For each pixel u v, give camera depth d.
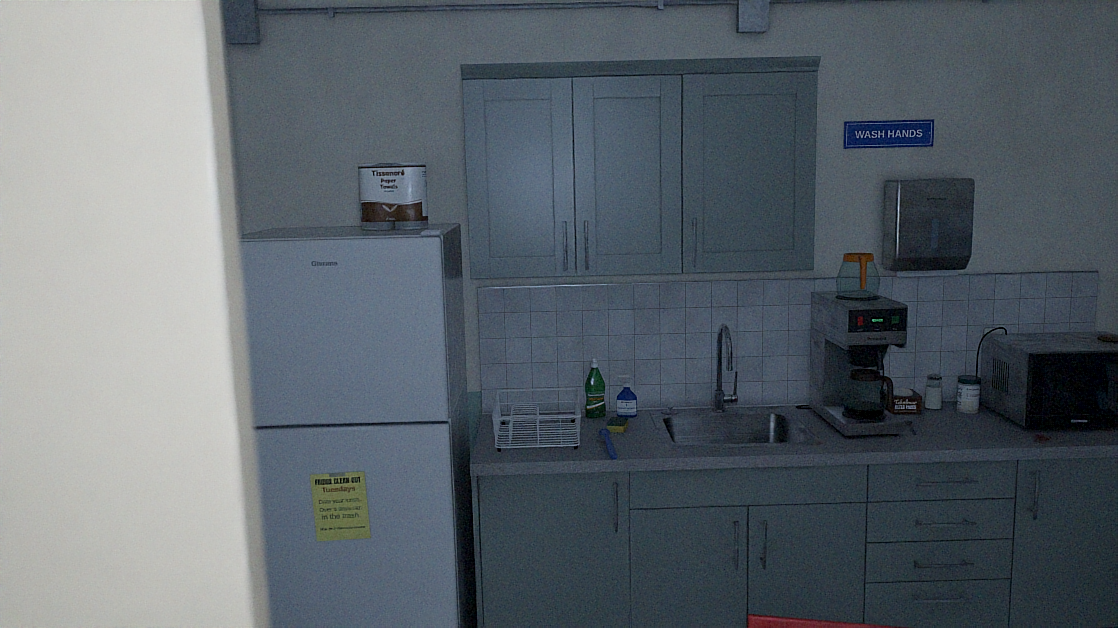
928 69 3.377
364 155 3.387
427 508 2.846
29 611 0.697
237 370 0.685
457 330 3.159
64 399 0.671
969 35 3.361
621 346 3.511
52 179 0.646
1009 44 3.368
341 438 2.805
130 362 0.667
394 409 2.794
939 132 3.414
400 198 3.039
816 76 3.047
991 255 3.492
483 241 3.113
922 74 3.380
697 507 3.019
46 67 0.634
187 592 0.696
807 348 3.527
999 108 3.405
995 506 3.036
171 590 0.696
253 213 3.413
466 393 3.436
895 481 3.015
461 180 3.408
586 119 3.055
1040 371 3.091
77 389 0.670
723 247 3.140
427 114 3.368
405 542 2.862
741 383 3.544
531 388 3.531
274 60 3.327
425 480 2.832
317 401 2.785
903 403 3.382
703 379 3.538
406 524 2.853
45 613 0.697
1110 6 3.354
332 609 2.893
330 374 2.773
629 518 3.026
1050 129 3.421
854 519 3.033
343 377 2.775
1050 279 3.502
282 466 2.816
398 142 3.382
